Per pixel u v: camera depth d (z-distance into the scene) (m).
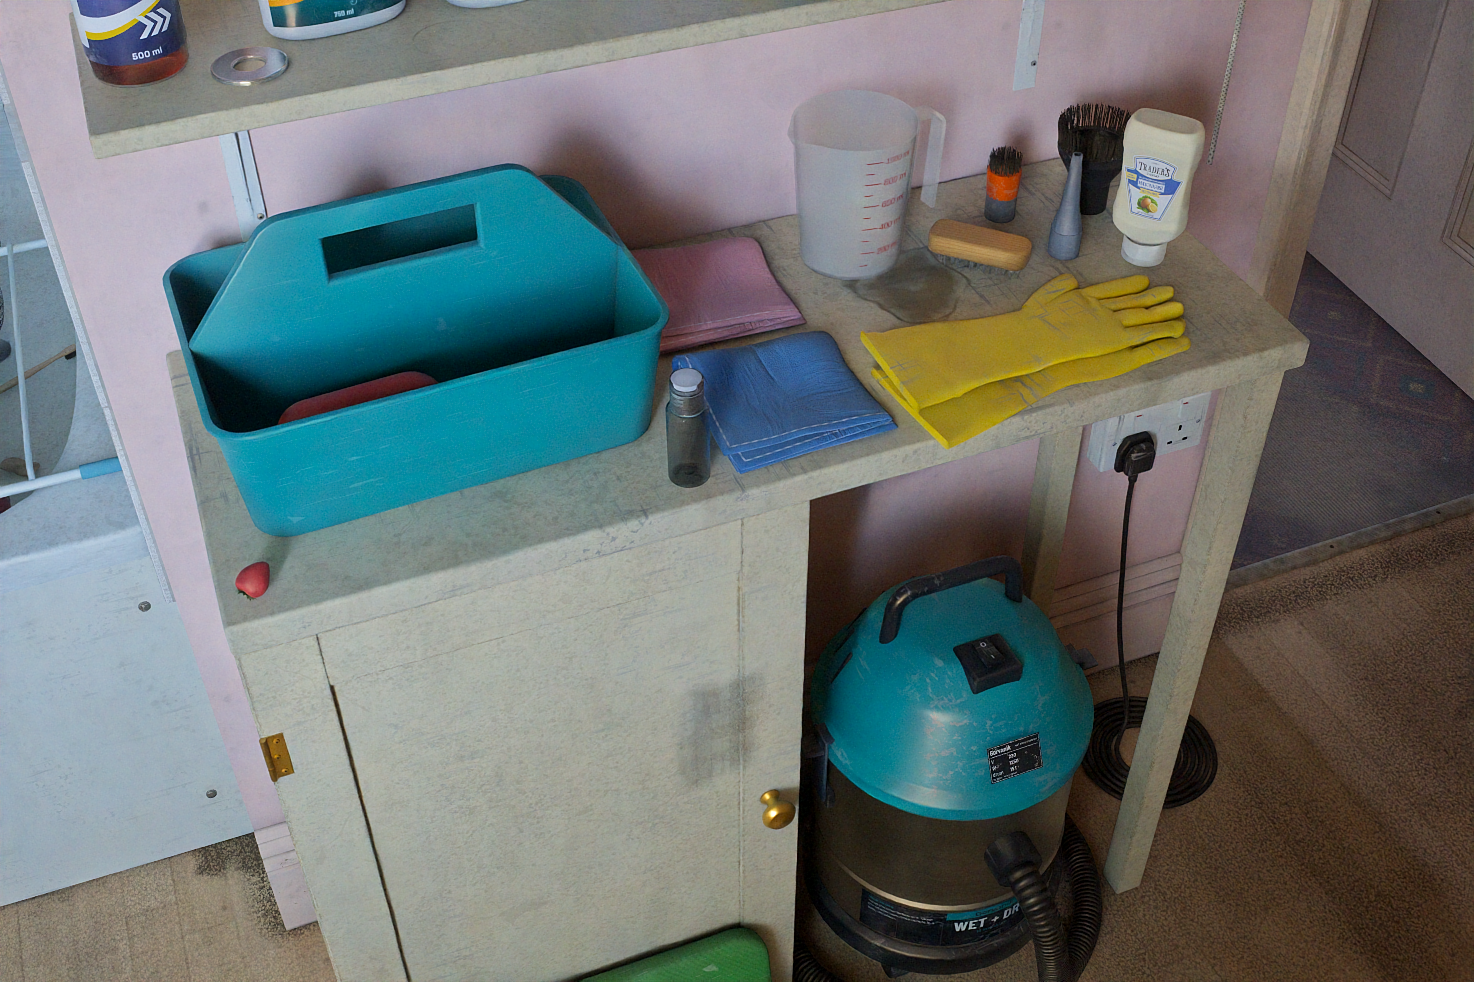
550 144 1.454
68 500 1.739
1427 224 2.769
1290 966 1.938
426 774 1.382
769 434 1.326
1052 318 1.444
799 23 1.223
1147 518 2.149
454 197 1.248
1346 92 1.770
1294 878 2.034
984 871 1.758
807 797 2.096
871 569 1.998
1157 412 1.962
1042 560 2.001
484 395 1.227
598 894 1.590
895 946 1.856
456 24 1.193
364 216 1.226
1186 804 2.124
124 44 1.095
